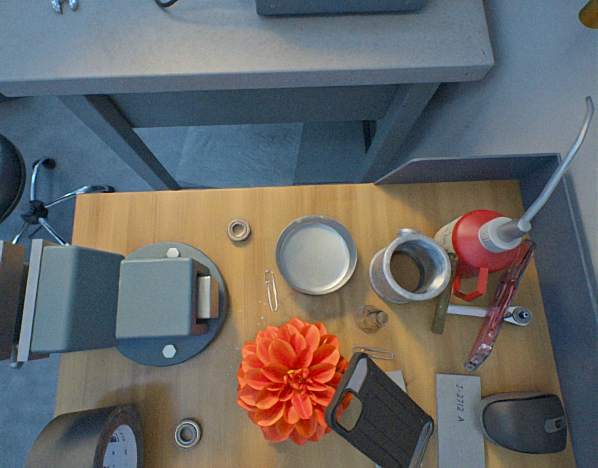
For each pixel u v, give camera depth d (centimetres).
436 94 78.3
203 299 37.5
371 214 47.4
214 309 39.2
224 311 42.7
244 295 44.9
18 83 53.1
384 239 46.6
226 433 41.2
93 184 144.1
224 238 46.7
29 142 148.4
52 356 128.4
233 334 43.8
